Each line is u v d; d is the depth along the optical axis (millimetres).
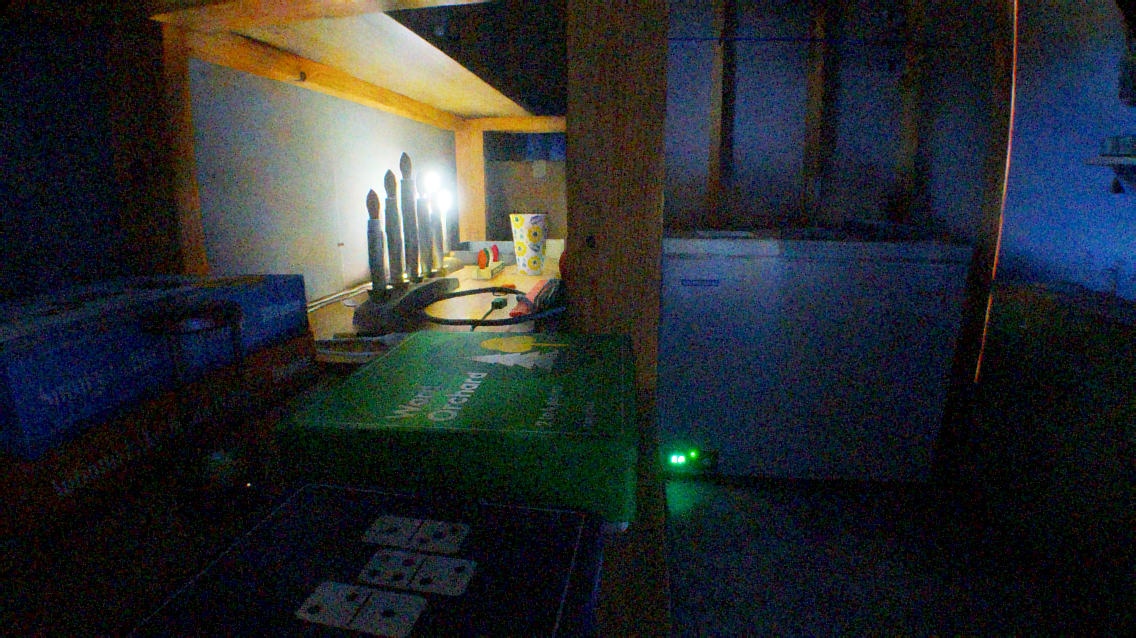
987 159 2180
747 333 1798
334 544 223
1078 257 1691
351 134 1093
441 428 301
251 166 803
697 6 2210
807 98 2229
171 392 365
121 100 539
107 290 456
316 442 303
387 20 686
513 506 253
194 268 589
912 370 1748
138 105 537
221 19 521
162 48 519
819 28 2085
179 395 285
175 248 571
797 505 1785
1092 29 1493
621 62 466
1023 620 1195
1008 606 1252
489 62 2051
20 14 388
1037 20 1809
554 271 1333
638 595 255
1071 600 1210
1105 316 1113
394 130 1287
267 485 334
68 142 504
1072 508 1211
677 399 1886
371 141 1178
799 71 2215
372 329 766
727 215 2400
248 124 789
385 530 234
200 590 190
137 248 579
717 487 1909
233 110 754
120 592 241
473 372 396
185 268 577
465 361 422
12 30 408
